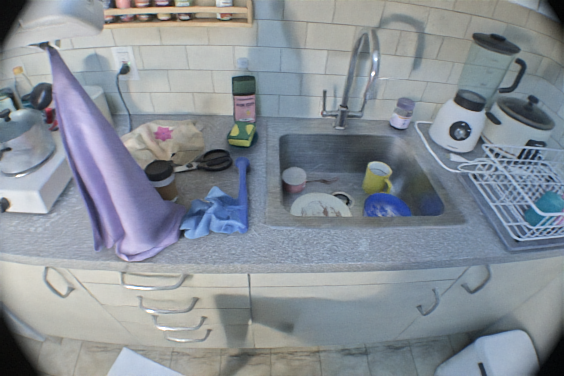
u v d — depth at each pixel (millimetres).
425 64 906
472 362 920
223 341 1031
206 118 977
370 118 1044
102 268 560
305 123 989
